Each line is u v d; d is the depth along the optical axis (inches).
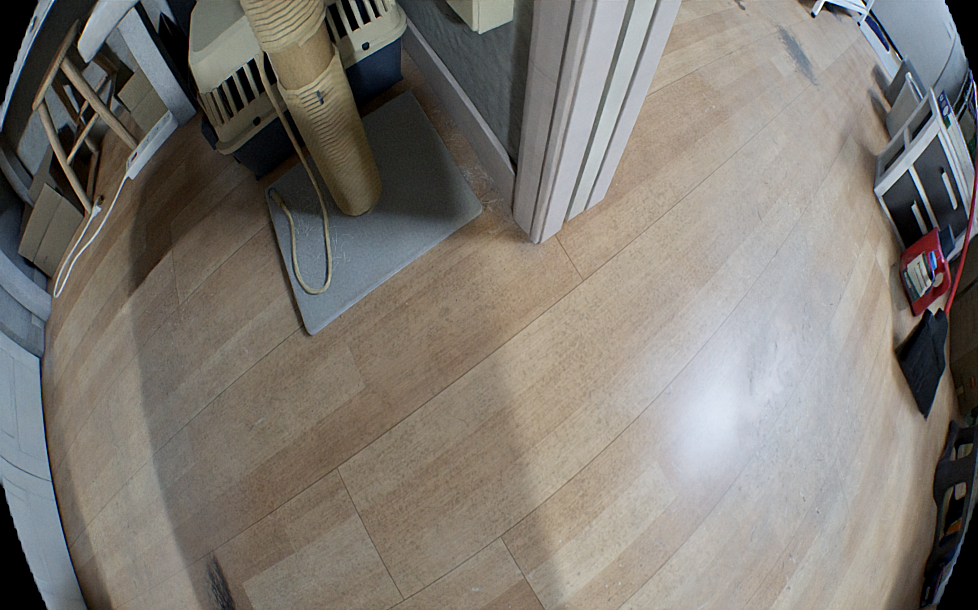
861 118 31.95
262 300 22.97
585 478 20.39
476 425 21.20
